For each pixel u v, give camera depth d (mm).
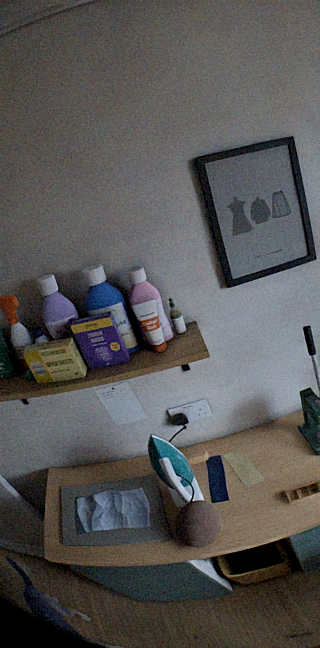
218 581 859
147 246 1050
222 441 1226
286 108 1085
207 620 711
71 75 892
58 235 970
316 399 1105
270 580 1012
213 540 727
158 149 1008
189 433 1213
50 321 913
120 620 605
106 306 953
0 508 894
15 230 927
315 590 880
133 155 992
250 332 1193
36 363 854
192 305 1121
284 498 891
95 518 818
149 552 688
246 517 833
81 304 1024
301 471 998
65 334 933
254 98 1053
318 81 1096
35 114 884
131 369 908
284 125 1094
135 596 762
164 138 1007
